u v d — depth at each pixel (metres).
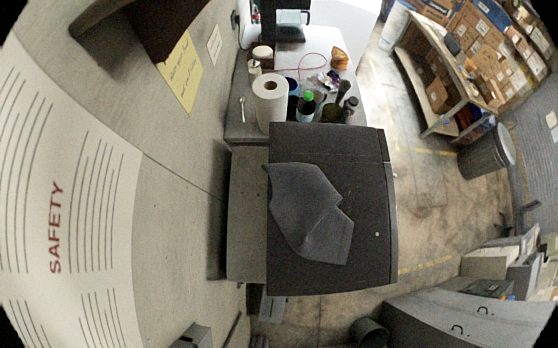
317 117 0.773
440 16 1.223
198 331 0.339
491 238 1.411
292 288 0.404
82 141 0.134
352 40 1.480
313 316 1.311
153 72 0.259
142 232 0.256
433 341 0.571
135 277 0.216
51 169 0.090
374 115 1.841
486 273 0.928
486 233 1.439
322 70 0.855
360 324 1.175
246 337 1.071
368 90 1.940
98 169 0.165
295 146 0.503
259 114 0.630
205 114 0.544
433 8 1.163
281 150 0.499
